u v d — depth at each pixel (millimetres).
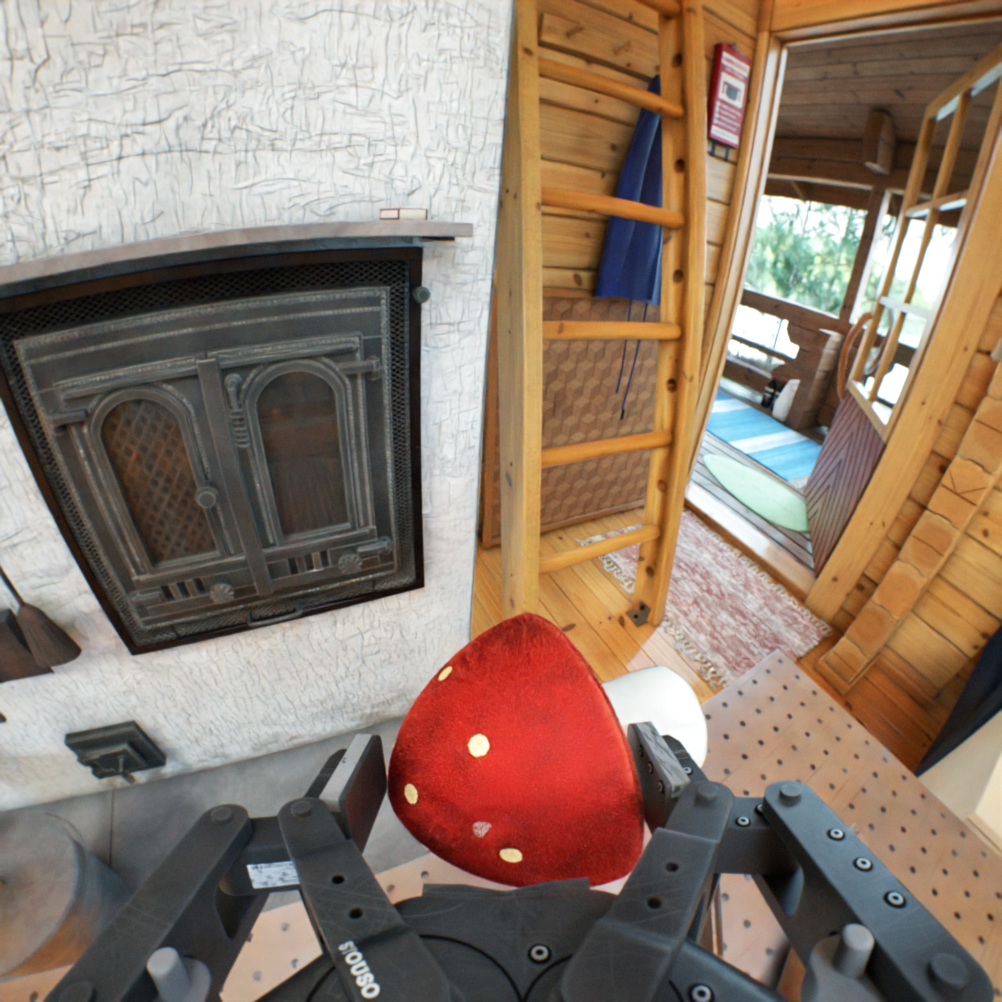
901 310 1319
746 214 1459
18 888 426
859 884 52
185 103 346
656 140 1119
